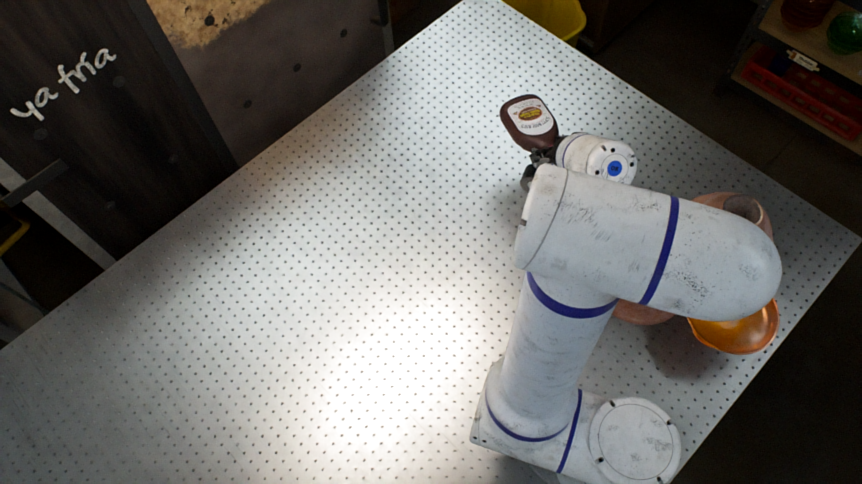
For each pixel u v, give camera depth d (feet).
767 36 7.928
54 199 5.470
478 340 4.906
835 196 8.301
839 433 6.947
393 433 4.610
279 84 6.638
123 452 4.625
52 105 4.906
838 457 6.835
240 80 6.194
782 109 8.484
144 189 6.169
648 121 5.795
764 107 8.673
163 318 5.096
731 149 8.702
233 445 4.616
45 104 4.858
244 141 6.797
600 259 2.095
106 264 6.421
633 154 3.869
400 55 6.284
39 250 8.410
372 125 5.901
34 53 4.550
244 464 4.552
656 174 5.531
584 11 8.880
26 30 4.409
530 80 6.072
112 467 4.579
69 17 4.572
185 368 4.898
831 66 7.635
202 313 5.102
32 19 4.392
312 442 4.604
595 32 8.997
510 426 3.452
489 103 5.964
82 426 4.724
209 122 6.229
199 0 5.281
